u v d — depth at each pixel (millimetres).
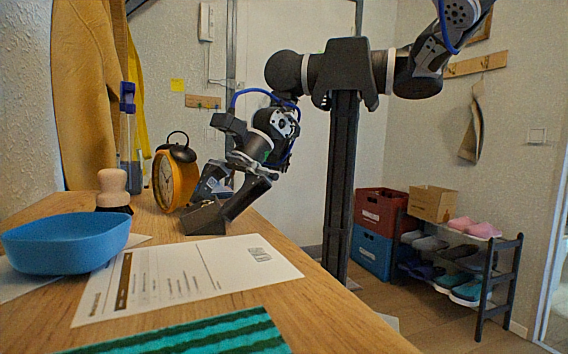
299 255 362
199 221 416
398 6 2243
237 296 264
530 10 1438
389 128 2350
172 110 1691
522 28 1471
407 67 559
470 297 1468
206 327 214
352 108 639
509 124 1533
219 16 1725
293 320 233
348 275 2079
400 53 584
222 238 407
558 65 1339
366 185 2385
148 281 282
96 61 759
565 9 1313
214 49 1740
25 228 298
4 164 460
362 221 2202
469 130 1701
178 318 229
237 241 399
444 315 1645
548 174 1380
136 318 227
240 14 1774
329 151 669
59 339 201
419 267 1797
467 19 386
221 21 1734
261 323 221
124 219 350
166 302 249
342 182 666
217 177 500
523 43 1468
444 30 384
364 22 2153
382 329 227
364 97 604
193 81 1716
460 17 392
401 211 1967
